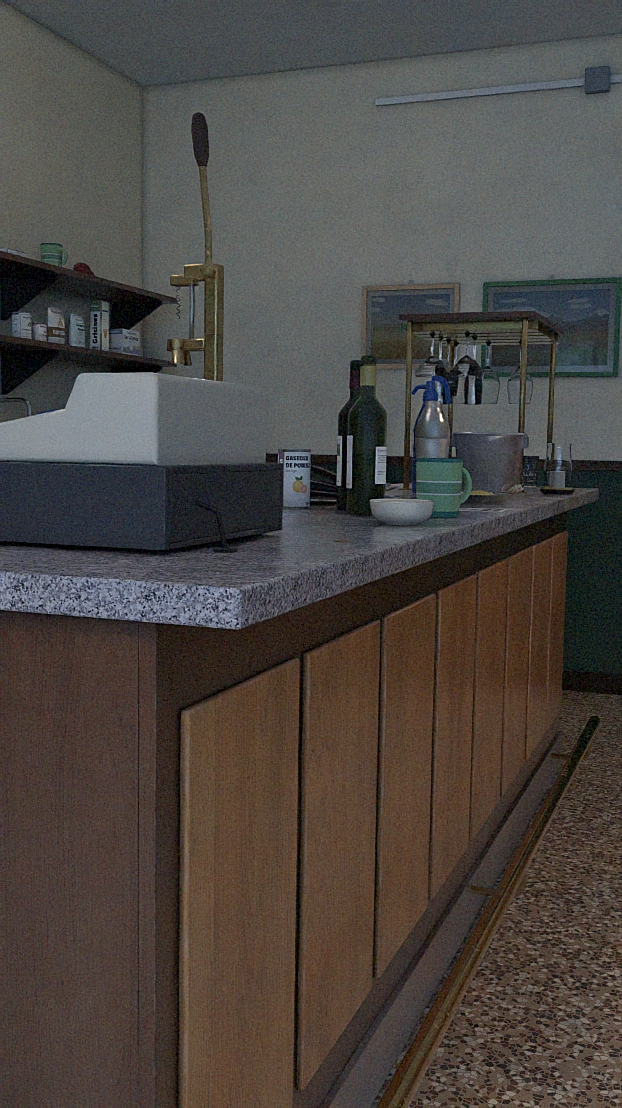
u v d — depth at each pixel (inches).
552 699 138.08
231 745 48.27
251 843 50.89
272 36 185.86
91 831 44.19
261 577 43.34
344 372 204.03
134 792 43.32
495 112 190.35
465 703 91.63
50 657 44.19
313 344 205.73
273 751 52.84
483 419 195.56
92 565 46.47
